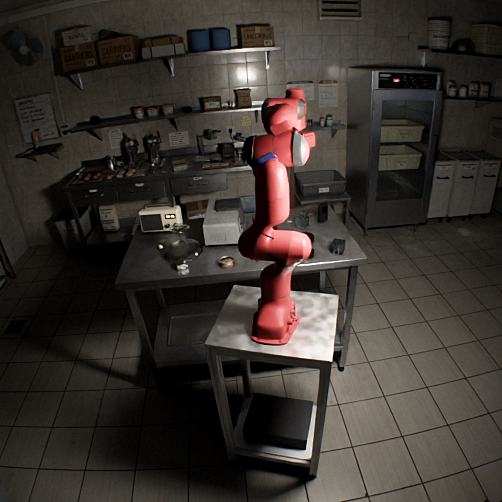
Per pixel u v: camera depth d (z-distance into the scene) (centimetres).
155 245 207.9
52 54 319.0
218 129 379.4
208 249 199.5
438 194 380.7
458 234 377.3
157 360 216.6
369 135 327.3
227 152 362.0
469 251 345.0
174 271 182.0
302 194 373.7
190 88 354.7
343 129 370.8
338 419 197.3
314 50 344.8
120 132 369.5
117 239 366.8
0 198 362.8
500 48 323.6
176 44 307.3
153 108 342.6
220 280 184.7
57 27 306.1
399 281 310.4
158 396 220.3
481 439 171.1
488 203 392.3
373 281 313.7
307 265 179.7
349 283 192.7
